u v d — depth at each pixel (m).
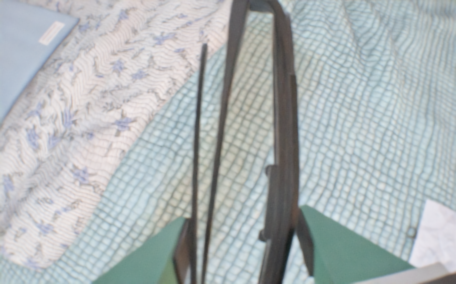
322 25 0.583
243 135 0.524
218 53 0.597
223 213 0.480
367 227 0.455
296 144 0.113
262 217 0.473
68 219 0.454
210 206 0.129
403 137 0.510
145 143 0.532
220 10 0.591
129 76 0.559
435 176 0.467
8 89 0.551
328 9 0.605
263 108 0.544
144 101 0.532
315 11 0.602
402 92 0.537
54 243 0.445
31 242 0.439
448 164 0.477
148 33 0.594
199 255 0.454
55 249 0.446
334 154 0.503
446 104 0.529
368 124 0.524
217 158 0.129
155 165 0.509
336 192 0.478
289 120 0.116
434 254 0.423
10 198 0.486
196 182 0.132
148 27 0.597
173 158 0.508
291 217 0.107
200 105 0.147
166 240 0.113
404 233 0.445
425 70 0.563
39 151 0.502
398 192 0.471
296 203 0.108
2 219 0.453
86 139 0.492
